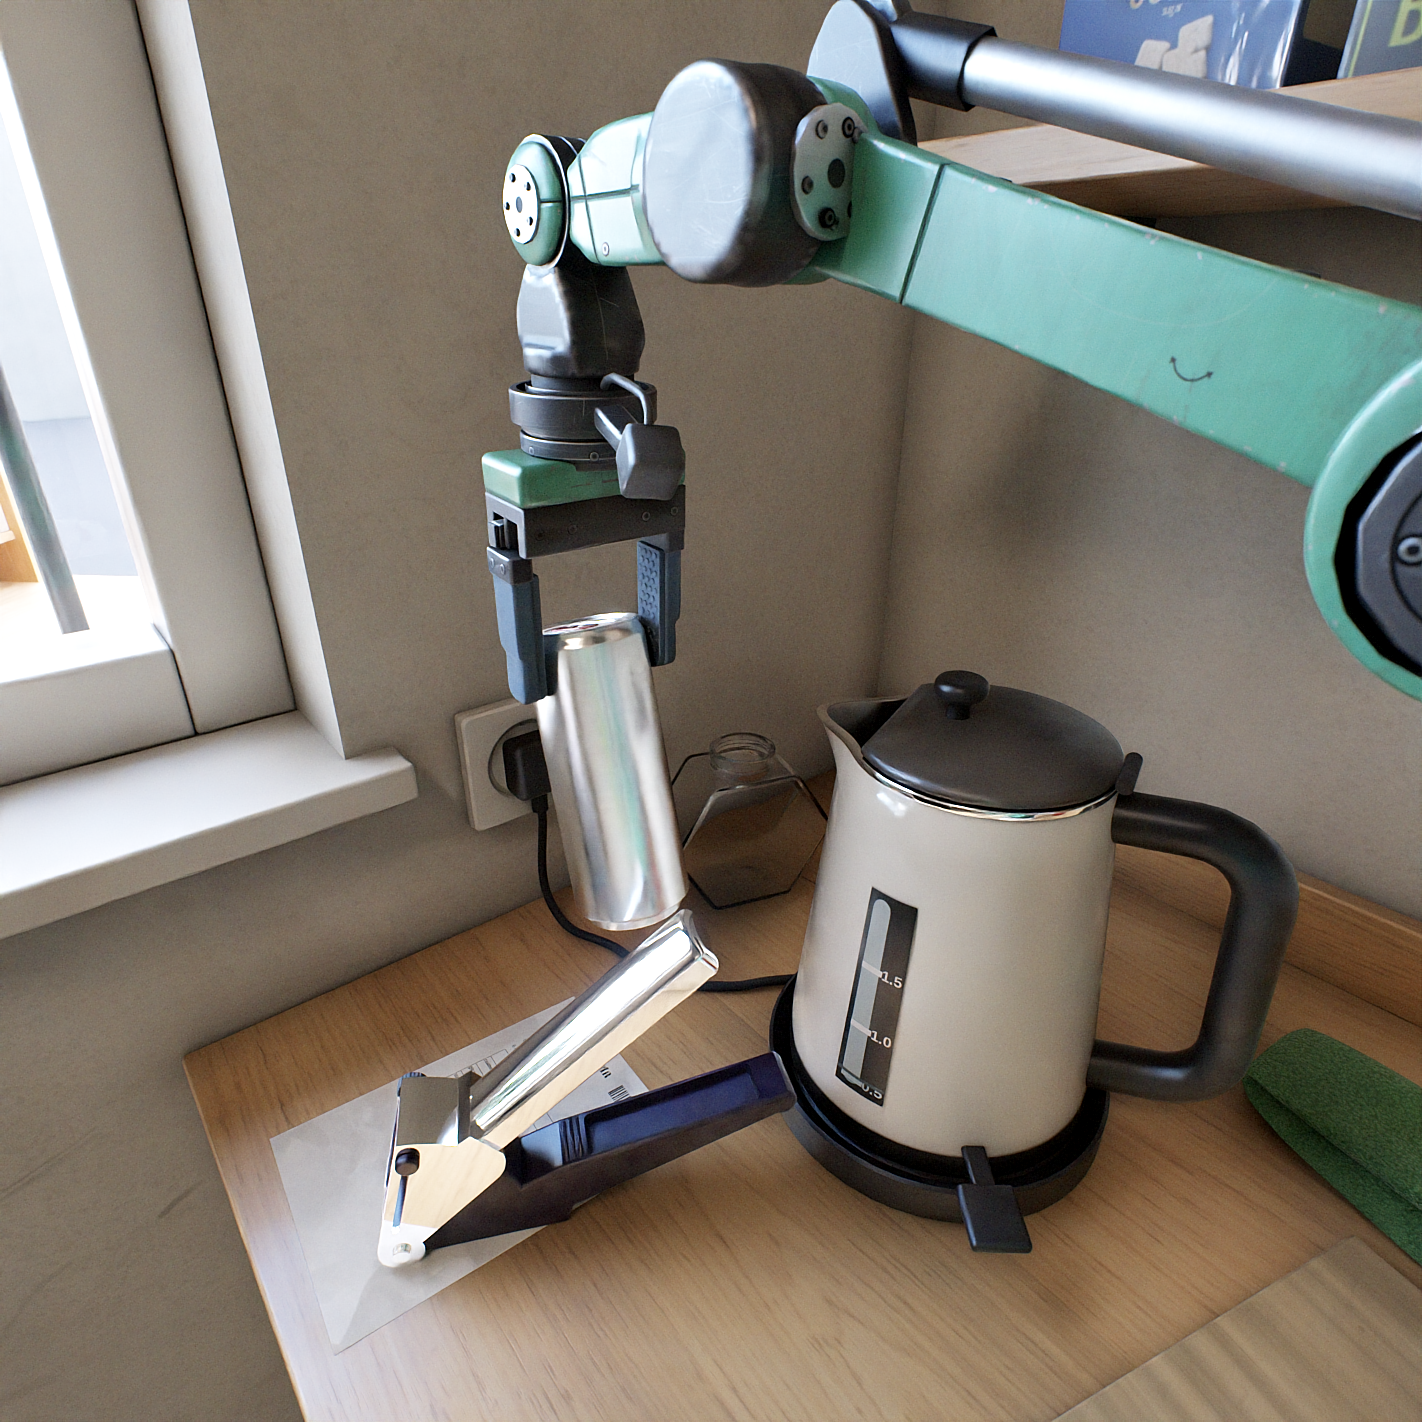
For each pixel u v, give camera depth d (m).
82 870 0.413
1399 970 0.522
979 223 0.205
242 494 0.506
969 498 0.683
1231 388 0.174
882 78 0.241
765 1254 0.400
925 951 0.376
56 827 0.444
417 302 0.445
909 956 0.381
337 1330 0.370
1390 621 0.122
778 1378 0.354
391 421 0.458
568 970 0.567
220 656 0.530
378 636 0.495
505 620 0.364
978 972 0.372
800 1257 0.398
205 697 0.532
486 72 0.428
